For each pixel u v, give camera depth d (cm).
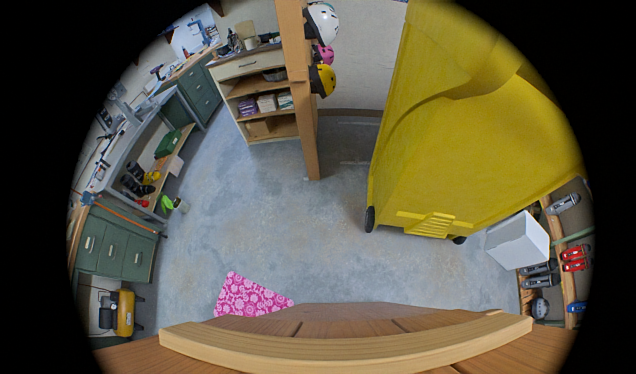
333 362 9.5
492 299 109.0
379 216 99.0
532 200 49.2
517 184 47.4
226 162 158.6
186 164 163.4
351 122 171.3
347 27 82.2
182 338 9.7
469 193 63.7
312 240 129.2
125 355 5.9
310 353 10.7
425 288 115.8
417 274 119.3
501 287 111.5
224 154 163.0
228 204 141.4
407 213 93.0
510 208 61.9
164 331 9.7
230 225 134.8
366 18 73.2
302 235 130.6
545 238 76.1
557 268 80.9
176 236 133.1
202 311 112.1
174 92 110.6
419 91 37.2
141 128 87.0
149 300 112.6
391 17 69.4
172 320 108.2
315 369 9.3
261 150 161.1
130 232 93.9
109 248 71.5
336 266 122.8
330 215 135.3
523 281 103.7
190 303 113.7
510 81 18.1
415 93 40.3
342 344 12.3
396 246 126.4
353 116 176.0
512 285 110.9
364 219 133.7
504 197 57.9
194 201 144.6
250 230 132.9
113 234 75.6
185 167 161.8
